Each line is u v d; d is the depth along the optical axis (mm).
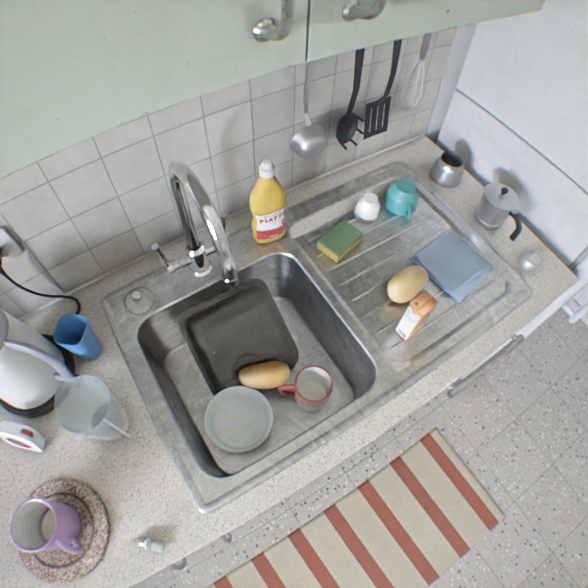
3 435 644
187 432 783
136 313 848
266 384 861
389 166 1091
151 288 885
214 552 1376
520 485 1498
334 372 976
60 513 572
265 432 858
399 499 1479
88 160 660
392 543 1396
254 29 309
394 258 944
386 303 881
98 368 791
